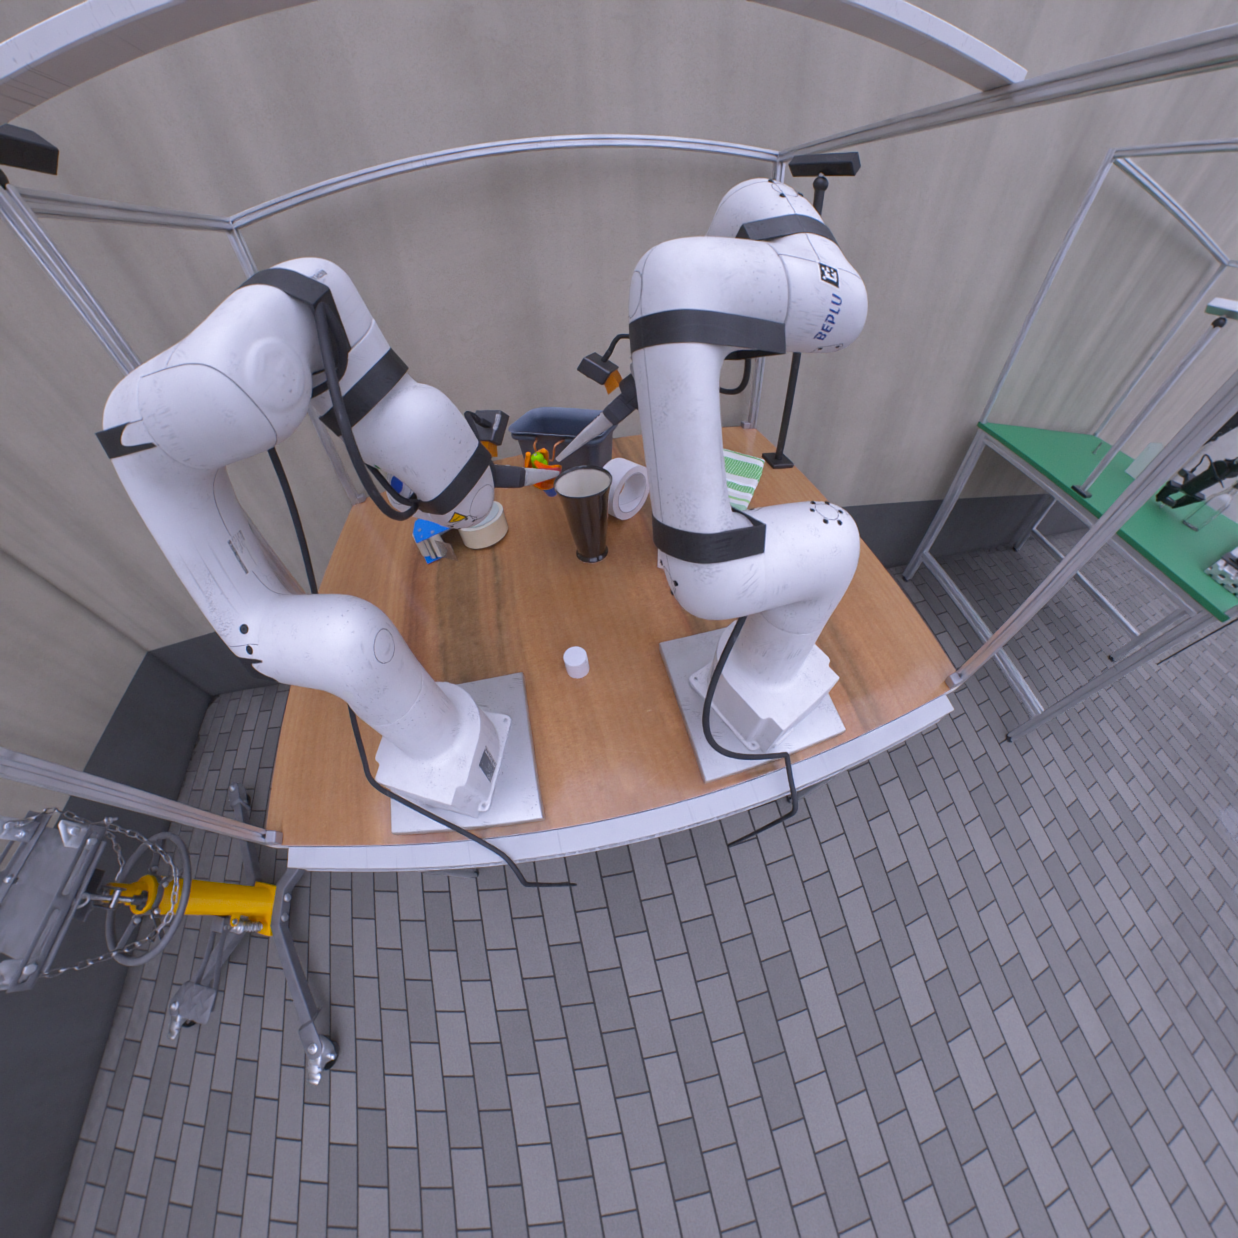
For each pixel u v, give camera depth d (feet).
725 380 3.016
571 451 1.819
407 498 1.125
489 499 1.232
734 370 2.945
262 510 2.808
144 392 0.346
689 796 1.410
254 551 0.794
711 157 1.544
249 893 2.448
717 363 0.636
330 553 3.455
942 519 4.462
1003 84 0.462
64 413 1.404
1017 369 2.948
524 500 2.632
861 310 0.601
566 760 1.528
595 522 1.965
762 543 0.832
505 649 1.877
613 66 1.088
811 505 0.927
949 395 3.250
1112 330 2.449
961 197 1.629
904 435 3.682
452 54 0.923
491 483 1.214
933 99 1.149
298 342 0.487
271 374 0.432
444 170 1.383
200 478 0.552
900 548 5.426
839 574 0.917
